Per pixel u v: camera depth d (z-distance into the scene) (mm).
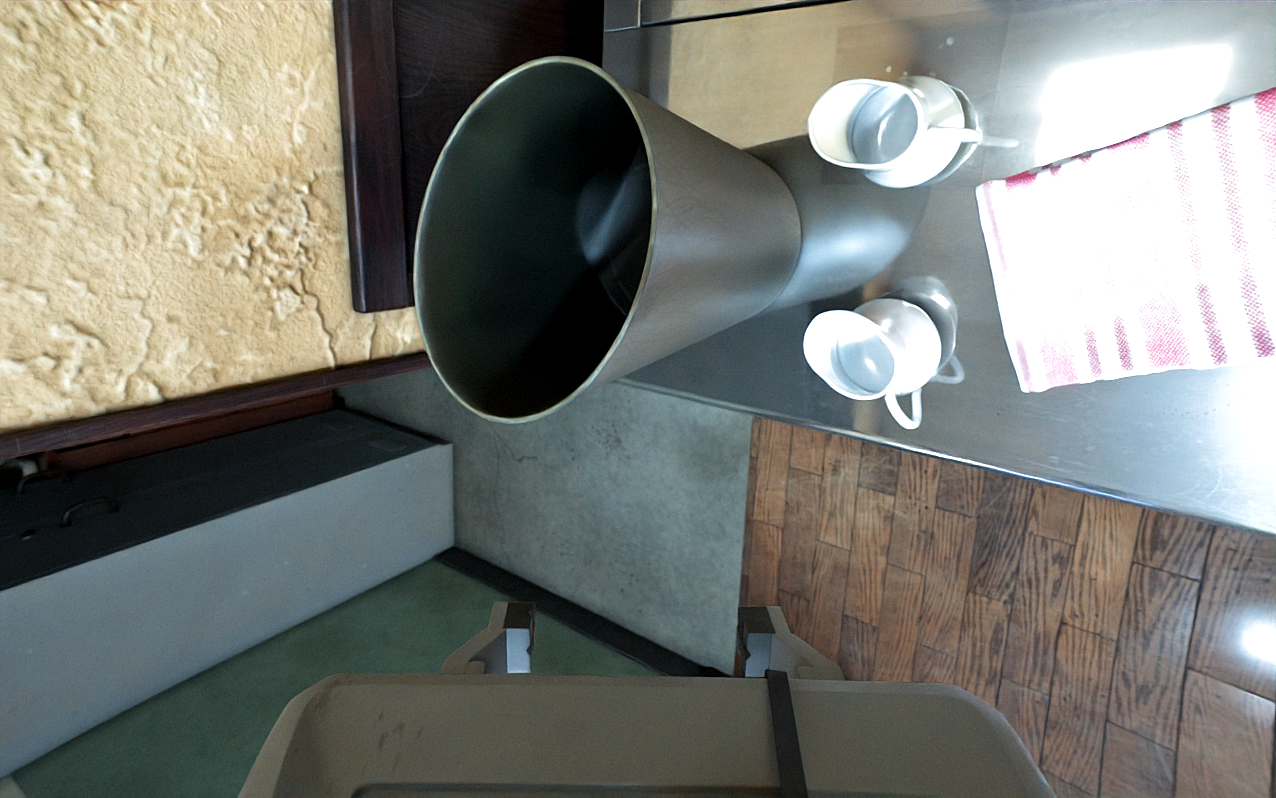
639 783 178
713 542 1770
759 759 186
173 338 575
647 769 182
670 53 727
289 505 1908
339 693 204
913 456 1441
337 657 1863
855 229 645
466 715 197
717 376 757
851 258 652
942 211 601
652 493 1860
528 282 649
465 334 597
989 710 204
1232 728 1239
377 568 2176
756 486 1668
